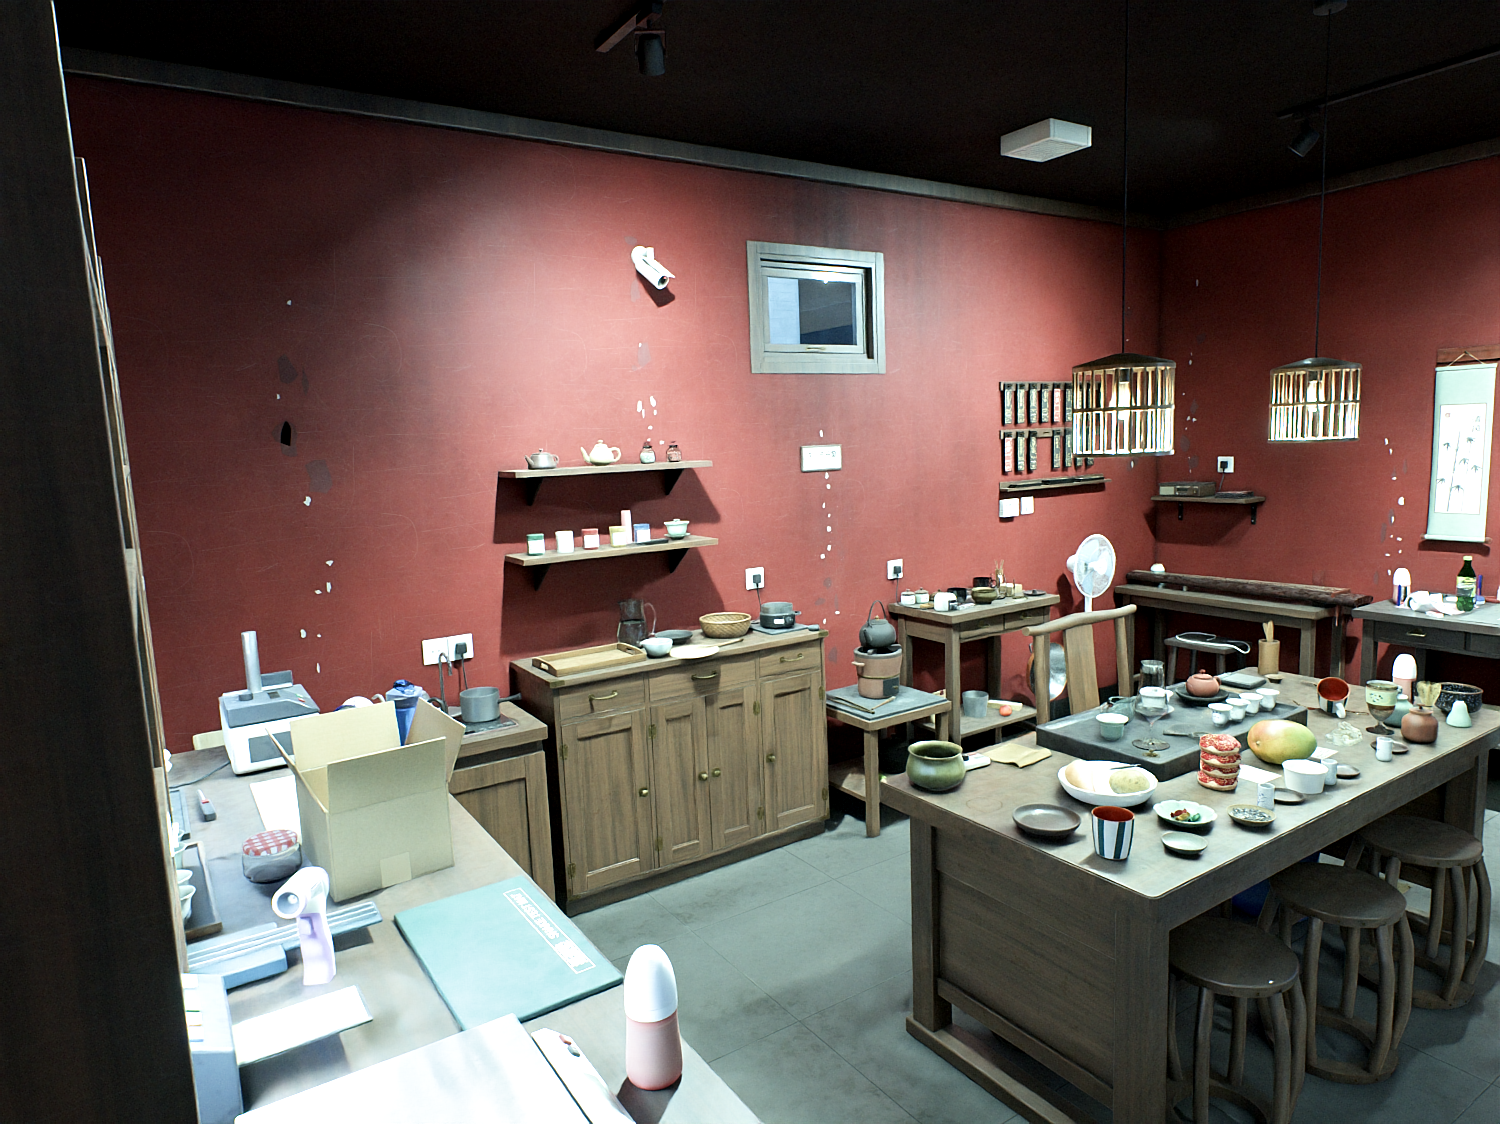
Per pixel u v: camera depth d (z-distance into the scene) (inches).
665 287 142.34
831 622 166.12
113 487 23.74
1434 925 108.14
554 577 136.76
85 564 23.56
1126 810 78.01
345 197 117.00
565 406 135.31
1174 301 206.89
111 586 23.90
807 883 134.39
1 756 22.99
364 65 107.91
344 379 118.83
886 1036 99.72
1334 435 182.35
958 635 162.42
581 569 138.98
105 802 24.25
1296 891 92.29
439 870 63.90
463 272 125.71
